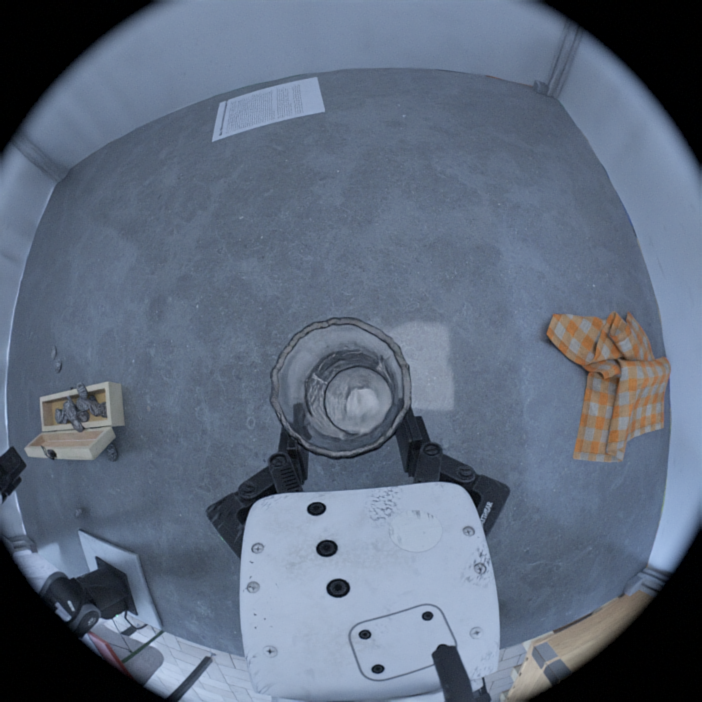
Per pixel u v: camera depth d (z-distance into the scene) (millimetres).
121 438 361
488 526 119
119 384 372
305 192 408
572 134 409
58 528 335
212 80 452
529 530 297
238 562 317
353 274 377
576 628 732
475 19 300
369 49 422
